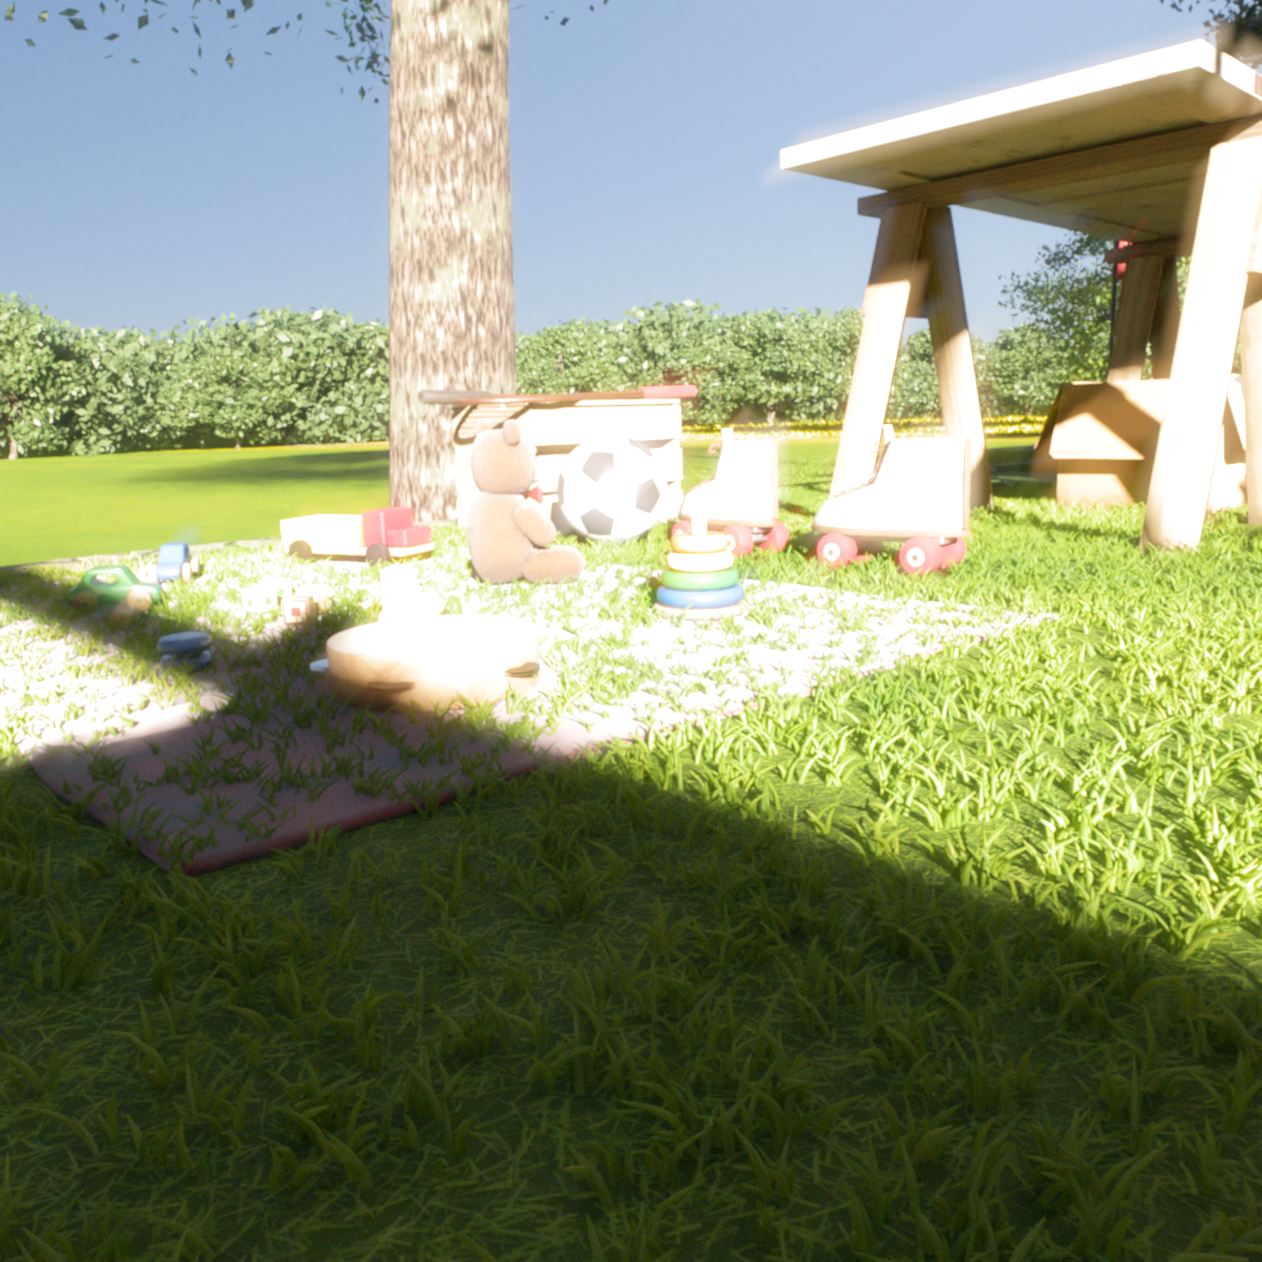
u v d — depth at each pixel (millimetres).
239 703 924
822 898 532
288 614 1318
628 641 1114
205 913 508
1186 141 1793
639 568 1695
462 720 870
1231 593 1332
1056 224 2704
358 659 901
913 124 1793
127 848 620
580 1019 425
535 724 812
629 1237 291
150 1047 397
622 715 863
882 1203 314
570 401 2247
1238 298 1685
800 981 435
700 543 1257
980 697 862
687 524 1927
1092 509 2380
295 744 811
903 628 1172
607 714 848
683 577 1259
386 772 713
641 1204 303
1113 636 1103
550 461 2228
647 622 1219
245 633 1257
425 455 5903
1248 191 1700
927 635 1088
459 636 965
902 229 2194
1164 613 1203
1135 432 2314
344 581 1642
